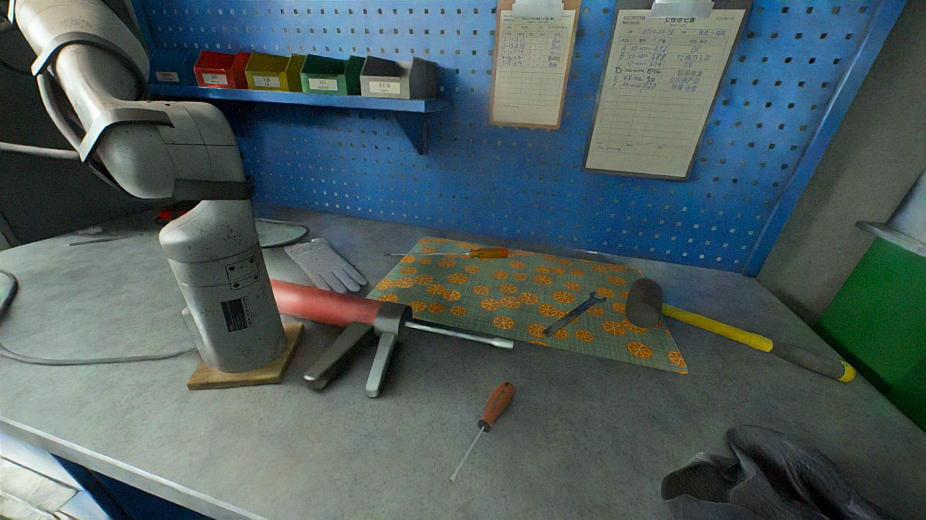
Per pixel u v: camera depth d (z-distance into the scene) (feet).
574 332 1.823
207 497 1.031
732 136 2.190
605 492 1.094
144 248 2.488
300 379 1.454
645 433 1.294
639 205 2.535
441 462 1.158
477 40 2.323
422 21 2.359
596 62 2.202
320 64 2.330
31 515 2.070
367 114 2.773
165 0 2.785
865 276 1.974
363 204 3.185
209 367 1.431
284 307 1.736
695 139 2.178
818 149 2.073
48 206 2.679
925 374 1.675
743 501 0.992
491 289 2.183
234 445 1.178
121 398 1.328
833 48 1.884
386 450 1.187
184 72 2.403
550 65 2.205
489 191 2.797
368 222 3.173
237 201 1.173
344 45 2.572
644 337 1.812
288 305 1.728
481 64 2.384
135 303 1.884
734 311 2.088
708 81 2.027
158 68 2.414
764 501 0.969
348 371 1.507
